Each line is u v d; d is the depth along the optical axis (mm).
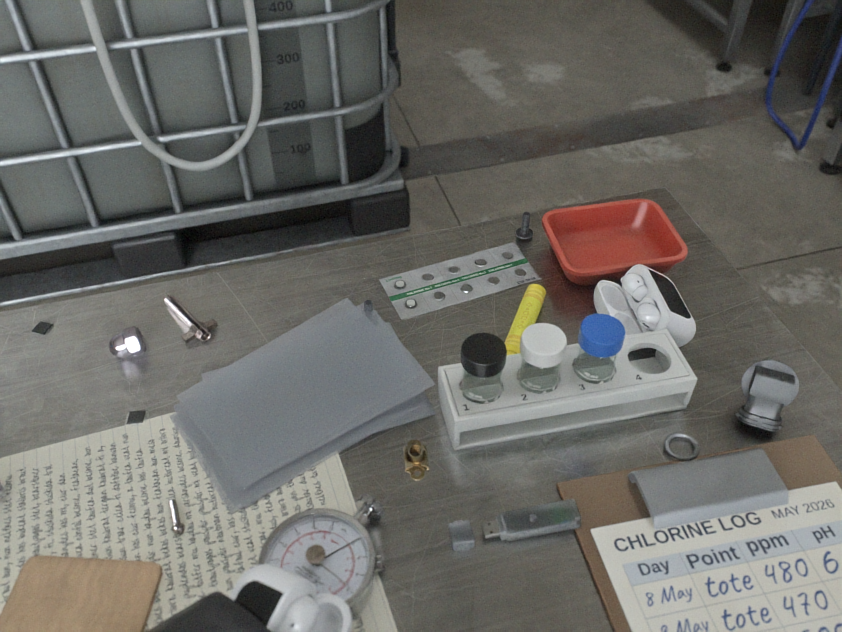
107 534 448
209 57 1510
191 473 476
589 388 481
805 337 1647
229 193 1727
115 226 1664
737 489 452
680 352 501
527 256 613
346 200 1849
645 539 439
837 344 1633
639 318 527
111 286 1774
